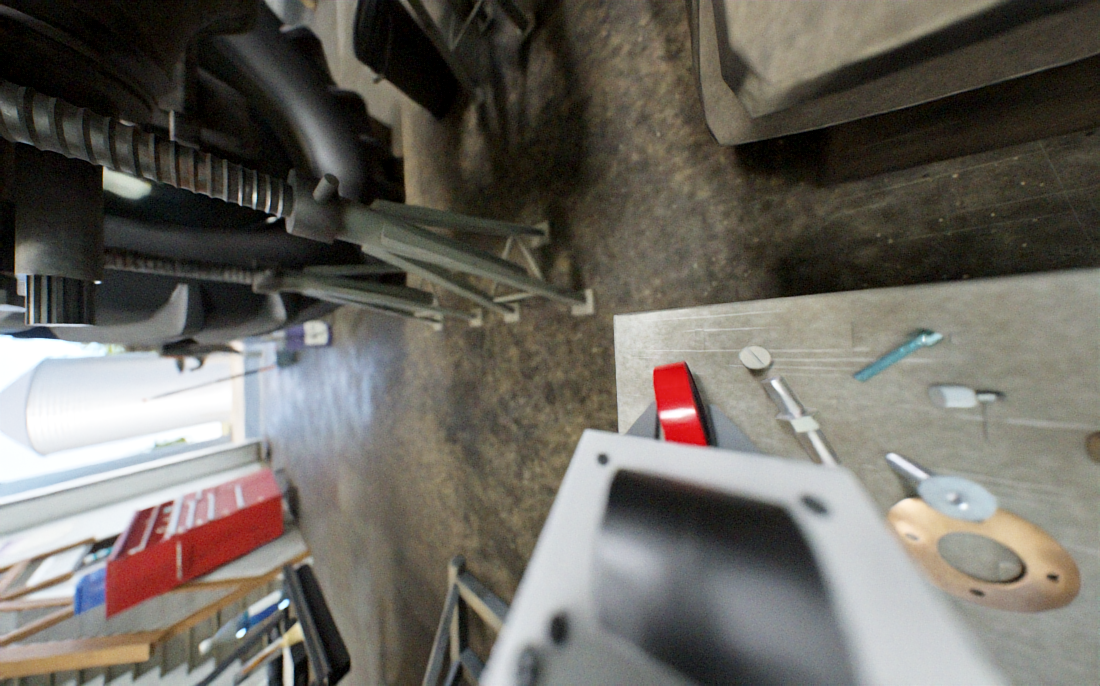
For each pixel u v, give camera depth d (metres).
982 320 0.114
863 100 0.219
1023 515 0.108
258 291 0.647
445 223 0.520
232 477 5.132
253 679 2.766
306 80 1.116
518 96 0.939
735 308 0.168
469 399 1.132
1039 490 0.106
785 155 0.501
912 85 0.197
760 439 0.161
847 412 0.138
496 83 1.011
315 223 0.327
